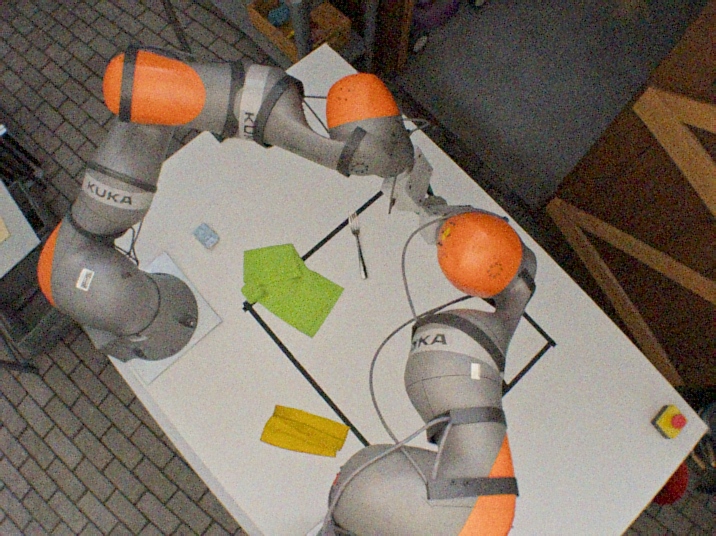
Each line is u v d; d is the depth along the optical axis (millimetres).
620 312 2014
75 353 2171
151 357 1332
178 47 2595
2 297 2125
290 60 2337
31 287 2238
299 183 1508
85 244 965
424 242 1464
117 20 2650
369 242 1462
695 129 1247
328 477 1294
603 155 1659
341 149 871
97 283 962
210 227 1470
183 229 1467
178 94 820
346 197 1497
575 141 2463
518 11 2677
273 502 1276
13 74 2562
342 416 1336
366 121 867
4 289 2100
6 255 1516
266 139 908
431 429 666
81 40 2618
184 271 1435
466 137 2458
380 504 571
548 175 2411
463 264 762
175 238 1460
